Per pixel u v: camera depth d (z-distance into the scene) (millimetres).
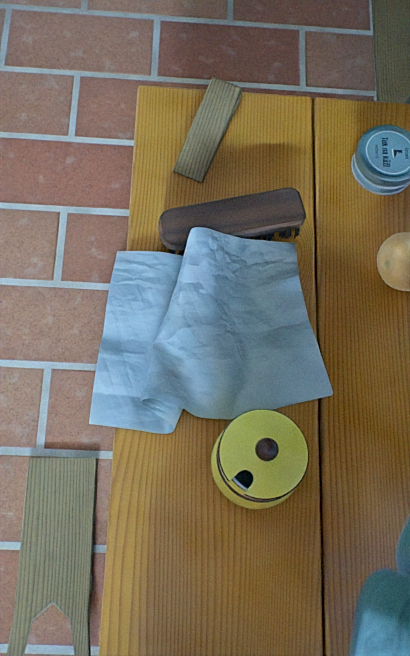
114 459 821
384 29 1610
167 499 810
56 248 1397
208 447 831
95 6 1578
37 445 1278
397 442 848
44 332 1342
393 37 1605
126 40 1556
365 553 806
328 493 824
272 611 781
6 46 1532
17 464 1265
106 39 1553
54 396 1306
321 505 826
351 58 1580
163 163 942
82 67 1527
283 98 986
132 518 801
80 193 1436
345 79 1562
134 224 912
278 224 881
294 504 818
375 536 813
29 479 1234
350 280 908
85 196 1434
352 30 1606
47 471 1243
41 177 1441
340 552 805
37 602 1147
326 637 778
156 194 928
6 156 1450
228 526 806
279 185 944
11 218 1409
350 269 913
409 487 833
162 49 1555
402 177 919
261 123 971
